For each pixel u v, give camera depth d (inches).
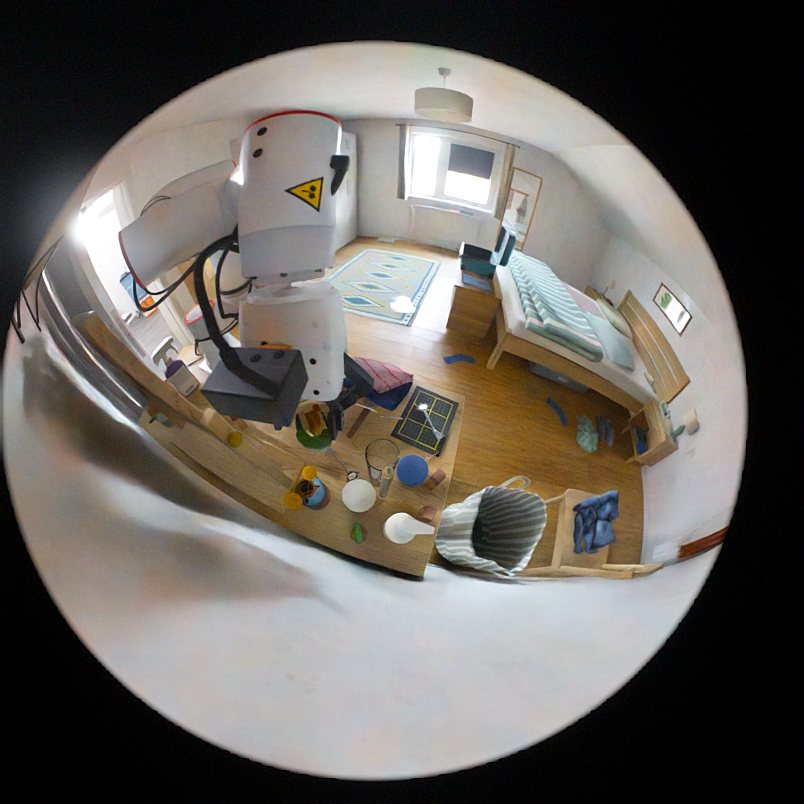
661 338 36.91
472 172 75.97
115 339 3.82
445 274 102.37
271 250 4.67
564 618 5.19
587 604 6.65
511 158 53.68
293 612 4.11
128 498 4.04
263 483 19.17
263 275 5.12
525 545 28.76
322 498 17.00
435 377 64.78
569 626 3.96
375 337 73.40
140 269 3.99
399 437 22.52
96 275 9.07
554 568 23.92
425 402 24.70
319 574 9.17
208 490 17.92
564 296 58.72
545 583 24.47
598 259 77.75
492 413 58.63
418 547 17.16
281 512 18.02
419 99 15.24
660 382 39.46
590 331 46.11
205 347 23.39
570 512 27.54
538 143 33.09
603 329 47.93
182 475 15.94
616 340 44.22
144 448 13.56
